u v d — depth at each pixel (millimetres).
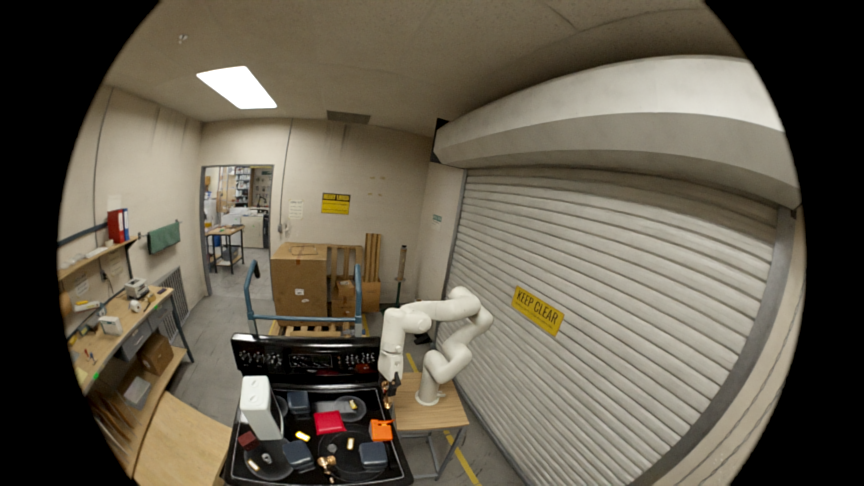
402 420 885
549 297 1293
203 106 1323
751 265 221
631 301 789
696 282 483
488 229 1912
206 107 1380
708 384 319
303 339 902
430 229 3251
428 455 1365
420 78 1434
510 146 1211
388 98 1897
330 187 2989
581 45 619
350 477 534
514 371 1491
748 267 236
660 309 641
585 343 1005
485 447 1471
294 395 795
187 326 1769
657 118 394
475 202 2106
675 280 587
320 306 2553
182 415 720
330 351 920
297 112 2232
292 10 513
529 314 1427
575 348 1059
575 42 617
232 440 463
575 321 1088
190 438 605
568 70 881
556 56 796
